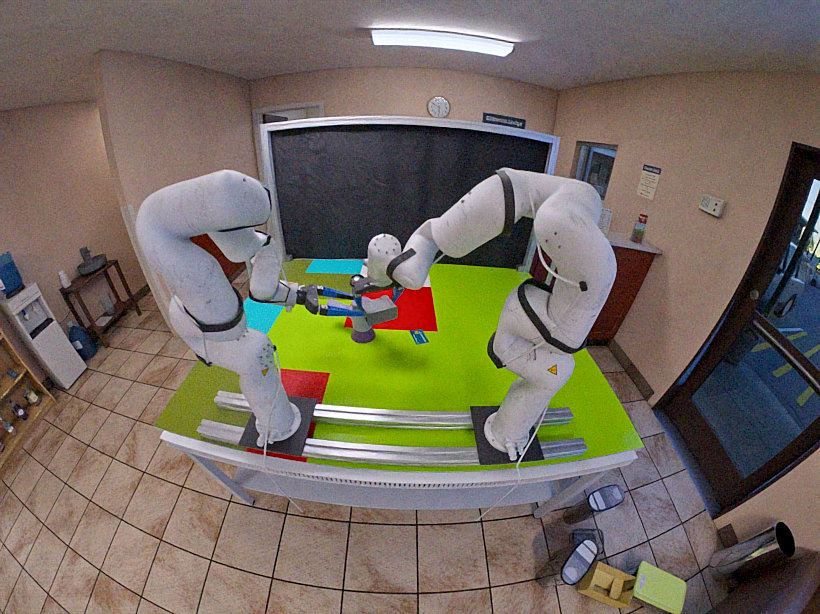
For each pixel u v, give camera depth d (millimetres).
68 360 1447
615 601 557
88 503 815
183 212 292
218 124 2293
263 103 2816
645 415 1500
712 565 506
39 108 852
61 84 803
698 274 1193
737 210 828
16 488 603
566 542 931
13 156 777
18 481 647
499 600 757
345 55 2156
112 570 590
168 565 735
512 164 1244
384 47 1953
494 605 741
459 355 955
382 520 1108
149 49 1042
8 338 966
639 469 1173
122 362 1801
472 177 1316
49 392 1332
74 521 687
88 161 1612
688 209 1221
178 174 1897
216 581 748
